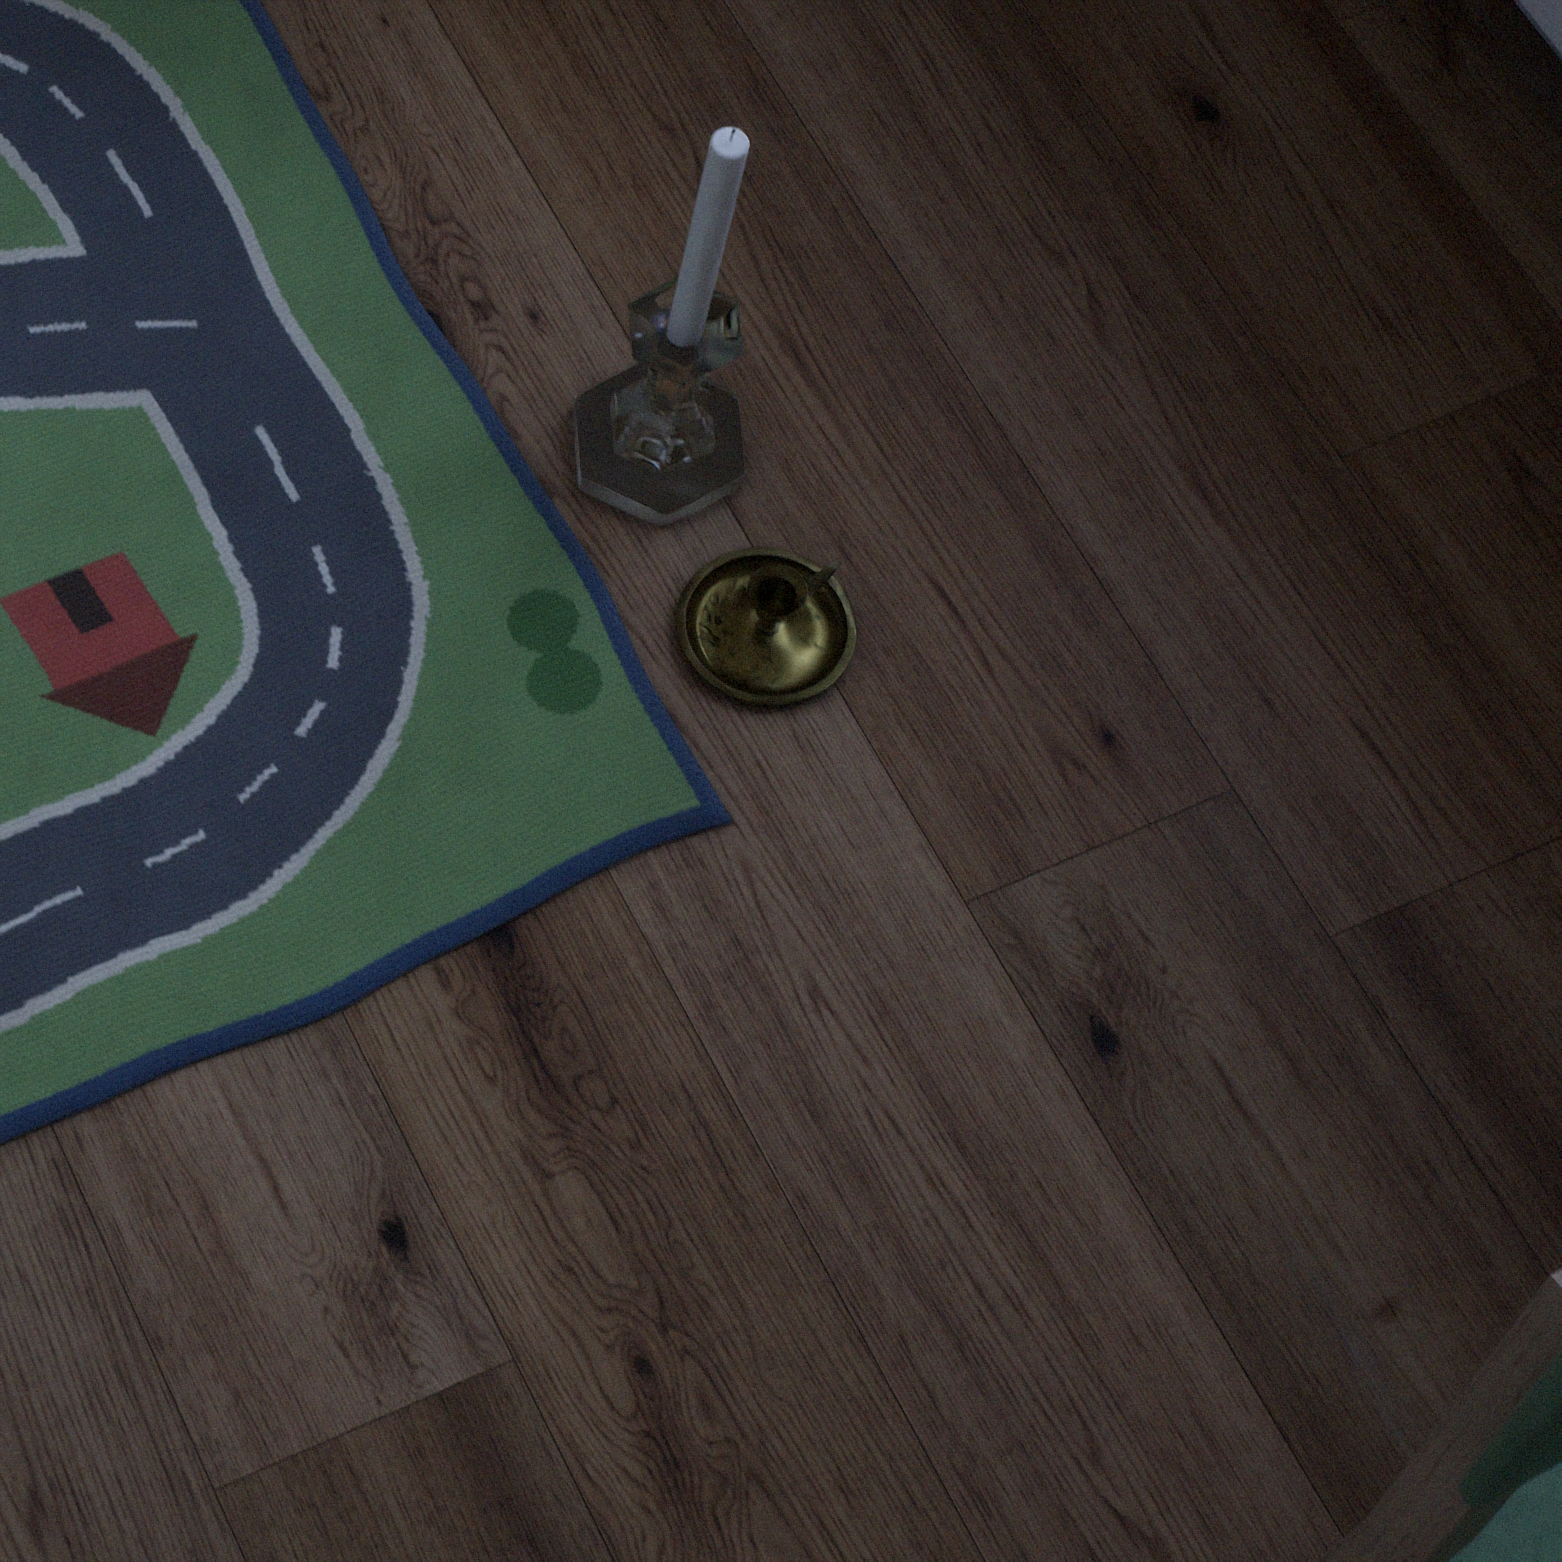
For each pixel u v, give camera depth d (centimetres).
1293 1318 175.9
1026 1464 172.9
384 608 195.7
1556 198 206.7
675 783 190.0
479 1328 177.0
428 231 208.0
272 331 204.5
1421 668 192.6
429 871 188.2
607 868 188.5
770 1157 180.7
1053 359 202.5
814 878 187.9
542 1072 183.2
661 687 193.5
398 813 189.9
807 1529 171.8
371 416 201.6
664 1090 182.5
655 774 190.3
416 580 196.5
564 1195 180.1
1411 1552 120.9
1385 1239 177.7
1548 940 184.9
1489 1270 176.8
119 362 203.8
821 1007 184.4
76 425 201.9
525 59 213.6
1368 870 187.1
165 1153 181.8
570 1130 181.7
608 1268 178.2
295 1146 181.7
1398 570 195.5
